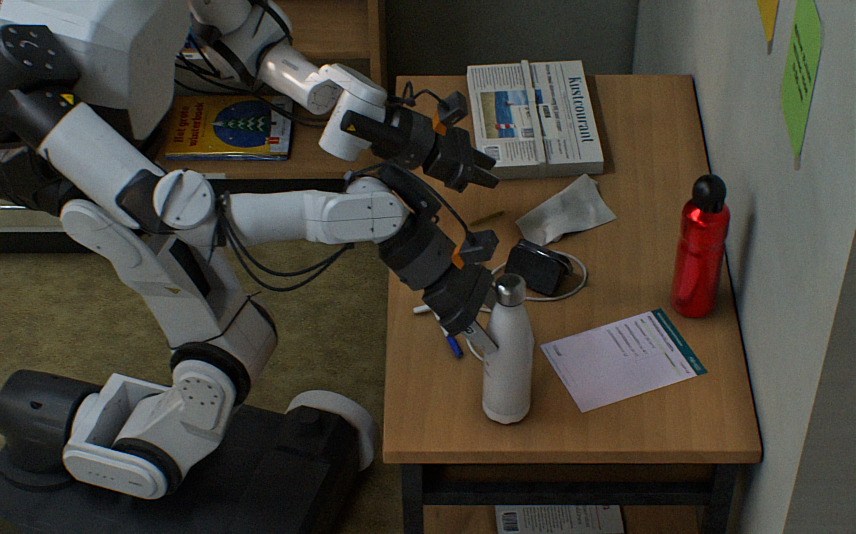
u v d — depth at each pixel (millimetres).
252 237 2082
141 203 2032
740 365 2379
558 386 2354
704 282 2395
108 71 2137
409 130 2410
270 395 3365
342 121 2366
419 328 2447
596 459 2277
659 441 2274
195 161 3749
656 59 3424
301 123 2542
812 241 1963
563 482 2387
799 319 2037
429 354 2406
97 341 3490
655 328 2437
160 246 2476
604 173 2708
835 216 1846
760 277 2291
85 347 3477
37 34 2063
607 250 2568
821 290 1917
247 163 3740
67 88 2058
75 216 2412
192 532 2898
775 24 2181
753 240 2342
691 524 2658
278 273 2067
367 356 3443
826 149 1889
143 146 2403
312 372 3411
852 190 1768
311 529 2899
